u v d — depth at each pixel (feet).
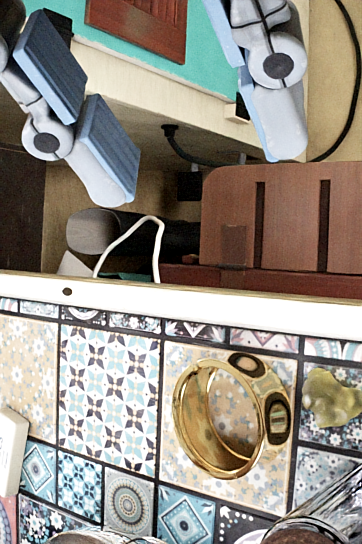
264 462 1.150
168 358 1.312
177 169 4.721
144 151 3.918
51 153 0.566
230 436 1.220
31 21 0.510
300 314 1.076
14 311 1.625
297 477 1.130
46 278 1.486
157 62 2.667
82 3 2.273
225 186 2.362
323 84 4.018
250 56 0.475
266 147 0.553
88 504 1.463
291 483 1.141
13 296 1.645
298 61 0.474
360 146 3.870
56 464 1.535
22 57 0.485
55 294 1.452
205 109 3.100
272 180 2.240
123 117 2.912
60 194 4.738
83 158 0.570
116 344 1.402
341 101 3.944
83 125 0.570
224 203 2.365
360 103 3.865
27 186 2.594
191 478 1.277
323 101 4.021
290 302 1.093
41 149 0.560
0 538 1.683
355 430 1.062
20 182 2.562
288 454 1.142
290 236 2.197
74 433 1.487
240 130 3.388
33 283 1.500
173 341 1.310
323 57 4.013
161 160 4.283
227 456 1.192
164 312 1.260
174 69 2.770
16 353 1.619
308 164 2.153
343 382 1.078
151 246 3.809
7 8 0.496
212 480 1.245
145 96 2.712
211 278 2.400
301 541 0.743
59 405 1.522
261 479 1.176
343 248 2.077
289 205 2.199
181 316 1.308
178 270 2.495
